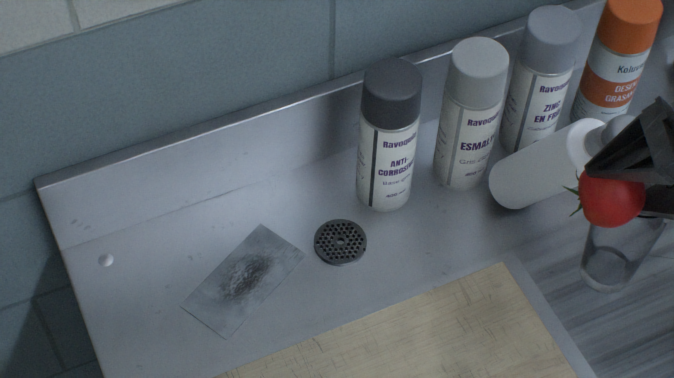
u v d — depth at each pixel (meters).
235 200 1.210
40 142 1.040
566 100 1.314
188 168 1.148
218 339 1.100
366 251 1.171
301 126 1.180
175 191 1.170
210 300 1.126
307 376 1.070
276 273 1.148
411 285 1.145
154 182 1.141
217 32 1.030
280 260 1.159
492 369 1.079
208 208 1.203
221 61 1.065
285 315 1.119
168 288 1.137
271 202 1.209
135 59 1.009
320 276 1.150
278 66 1.110
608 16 1.137
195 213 1.198
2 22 0.904
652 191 0.931
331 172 1.238
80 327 1.335
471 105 1.100
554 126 1.225
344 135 1.231
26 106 0.994
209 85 1.085
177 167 1.139
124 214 1.162
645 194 0.936
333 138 1.226
